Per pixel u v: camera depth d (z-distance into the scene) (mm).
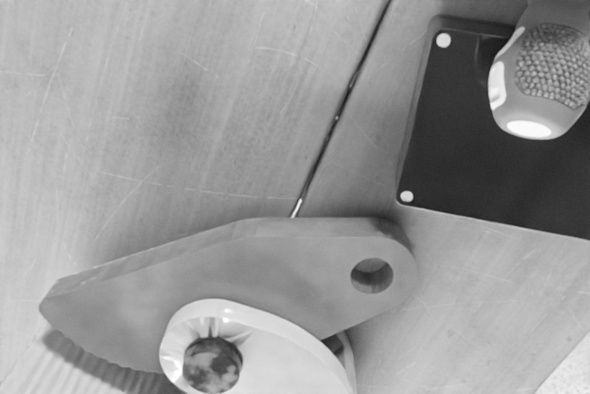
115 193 358
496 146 258
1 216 387
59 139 348
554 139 251
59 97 335
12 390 314
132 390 372
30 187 370
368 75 291
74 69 324
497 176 264
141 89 321
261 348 307
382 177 316
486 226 317
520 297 333
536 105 200
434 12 271
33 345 346
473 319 347
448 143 262
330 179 323
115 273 315
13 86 338
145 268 307
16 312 429
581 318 331
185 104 320
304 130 312
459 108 253
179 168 340
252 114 314
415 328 359
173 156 337
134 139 337
